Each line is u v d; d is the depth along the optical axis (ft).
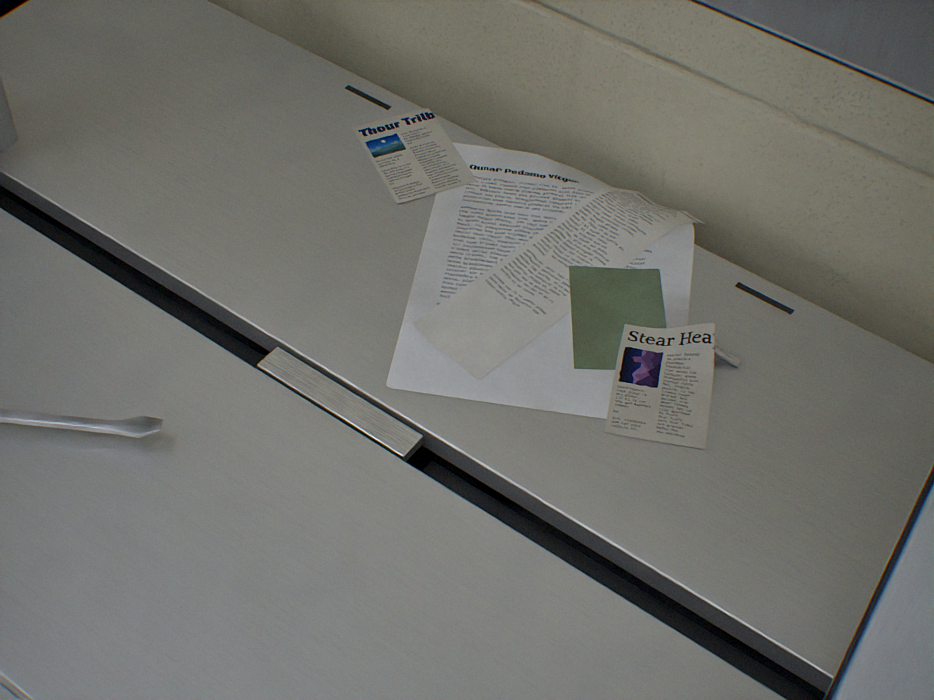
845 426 3.332
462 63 4.268
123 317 3.510
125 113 4.031
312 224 3.745
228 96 4.091
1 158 3.893
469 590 3.013
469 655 2.910
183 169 3.878
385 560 3.058
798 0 1.829
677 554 3.085
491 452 3.258
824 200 3.724
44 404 3.322
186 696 2.834
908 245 3.642
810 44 1.860
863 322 3.907
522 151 4.346
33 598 2.975
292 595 2.995
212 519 3.118
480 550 3.080
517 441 3.281
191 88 4.112
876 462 3.263
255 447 3.252
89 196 3.799
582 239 3.721
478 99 4.324
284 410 3.326
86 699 2.824
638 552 3.086
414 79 4.452
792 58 3.505
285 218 3.758
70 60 4.188
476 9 4.088
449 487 3.310
